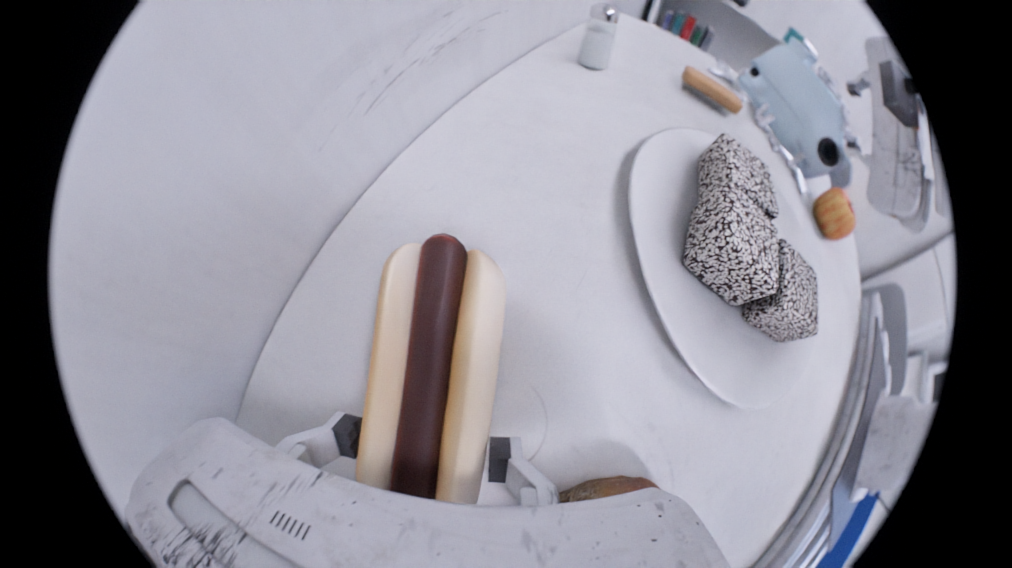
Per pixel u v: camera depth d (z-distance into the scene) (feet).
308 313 0.490
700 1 1.427
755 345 0.423
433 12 0.381
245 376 0.423
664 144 0.570
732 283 0.400
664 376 0.445
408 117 0.570
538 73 0.740
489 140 0.626
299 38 0.209
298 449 0.222
